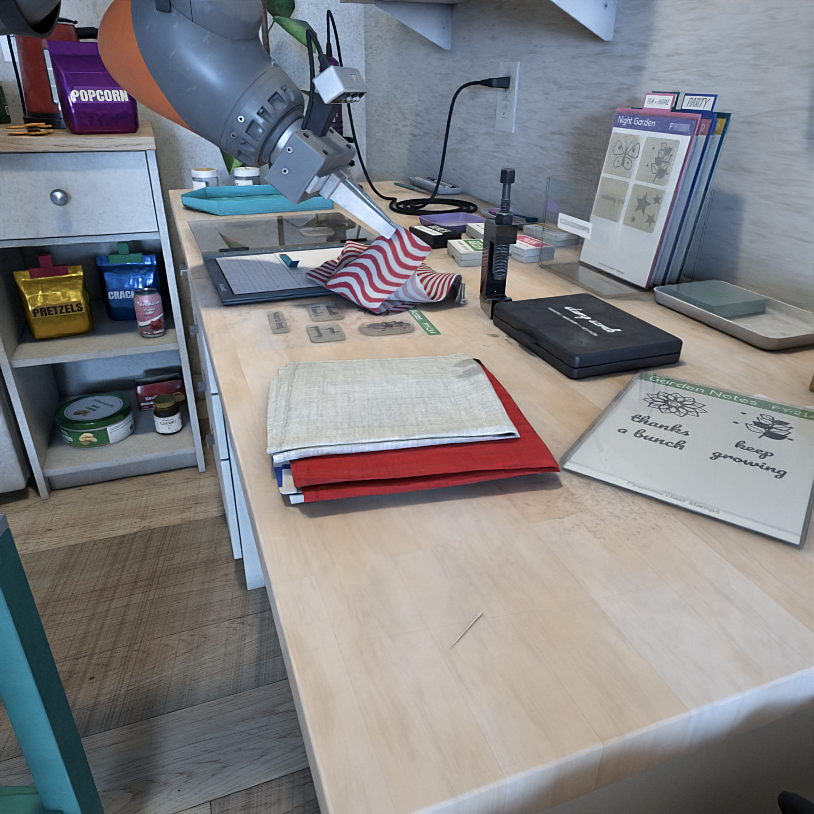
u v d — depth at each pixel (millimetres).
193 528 1567
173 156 1842
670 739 266
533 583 328
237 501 1276
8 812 756
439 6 1329
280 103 645
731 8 725
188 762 1042
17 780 1015
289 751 1060
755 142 720
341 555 345
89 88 1351
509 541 357
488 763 242
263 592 1378
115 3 623
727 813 330
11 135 1331
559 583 328
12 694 667
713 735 278
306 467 396
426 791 233
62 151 1335
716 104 761
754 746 306
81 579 1408
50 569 1435
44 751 710
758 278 742
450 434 416
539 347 584
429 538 358
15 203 1362
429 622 303
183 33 602
